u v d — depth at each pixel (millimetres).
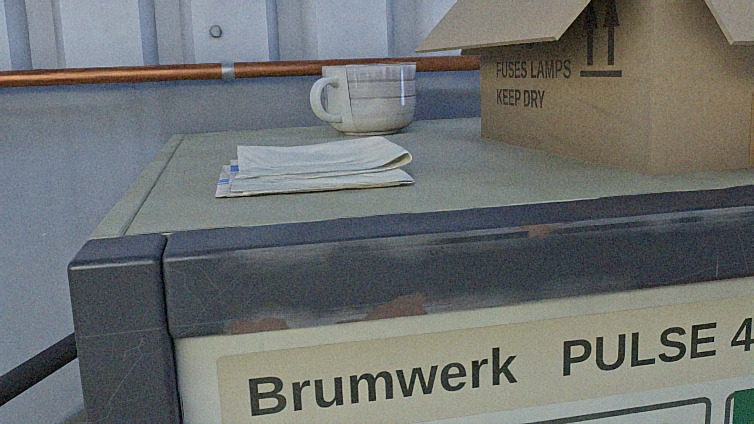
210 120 1015
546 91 616
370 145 565
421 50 712
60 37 995
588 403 395
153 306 325
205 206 435
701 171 489
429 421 378
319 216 391
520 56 659
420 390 374
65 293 1016
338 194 458
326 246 336
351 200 435
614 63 512
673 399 406
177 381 349
